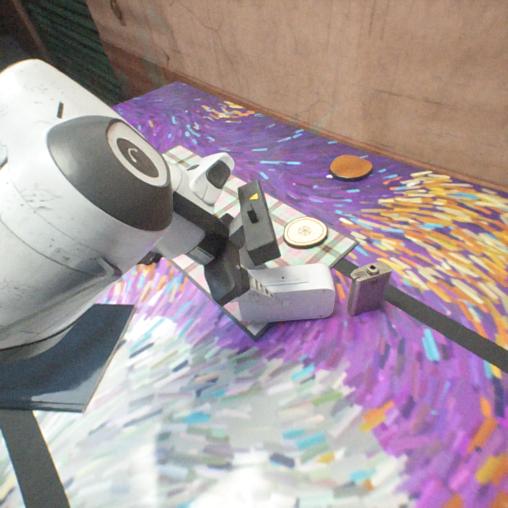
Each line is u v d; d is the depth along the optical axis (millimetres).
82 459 391
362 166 704
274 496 347
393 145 1110
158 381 437
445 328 448
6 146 212
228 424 393
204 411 405
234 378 427
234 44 1436
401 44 947
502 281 490
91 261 208
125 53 2273
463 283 493
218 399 413
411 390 400
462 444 364
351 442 370
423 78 948
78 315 251
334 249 558
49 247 196
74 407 426
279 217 631
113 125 226
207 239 345
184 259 580
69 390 440
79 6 2709
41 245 195
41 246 195
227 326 480
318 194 674
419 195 635
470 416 380
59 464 392
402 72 979
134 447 391
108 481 374
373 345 439
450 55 881
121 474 376
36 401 437
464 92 898
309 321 472
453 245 543
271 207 655
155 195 216
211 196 335
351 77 1099
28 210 190
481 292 480
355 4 987
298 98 1311
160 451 384
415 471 351
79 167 188
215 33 1495
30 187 189
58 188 186
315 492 346
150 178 219
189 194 315
